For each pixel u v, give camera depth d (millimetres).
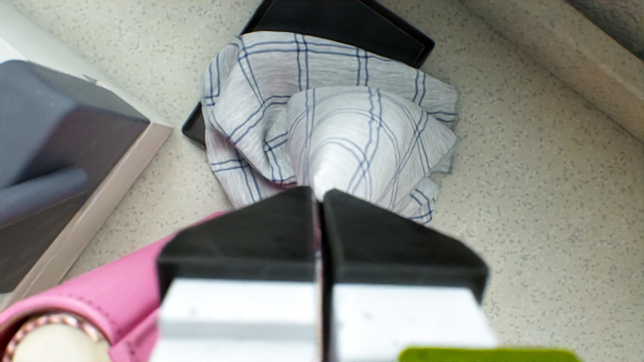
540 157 264
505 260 265
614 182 264
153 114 247
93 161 196
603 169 264
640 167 264
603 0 231
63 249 233
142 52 263
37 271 222
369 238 72
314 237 73
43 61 179
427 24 262
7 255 184
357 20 248
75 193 172
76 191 172
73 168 174
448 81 263
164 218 265
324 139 142
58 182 163
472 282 63
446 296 62
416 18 262
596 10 241
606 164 264
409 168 215
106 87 226
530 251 265
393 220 85
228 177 249
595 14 244
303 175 152
